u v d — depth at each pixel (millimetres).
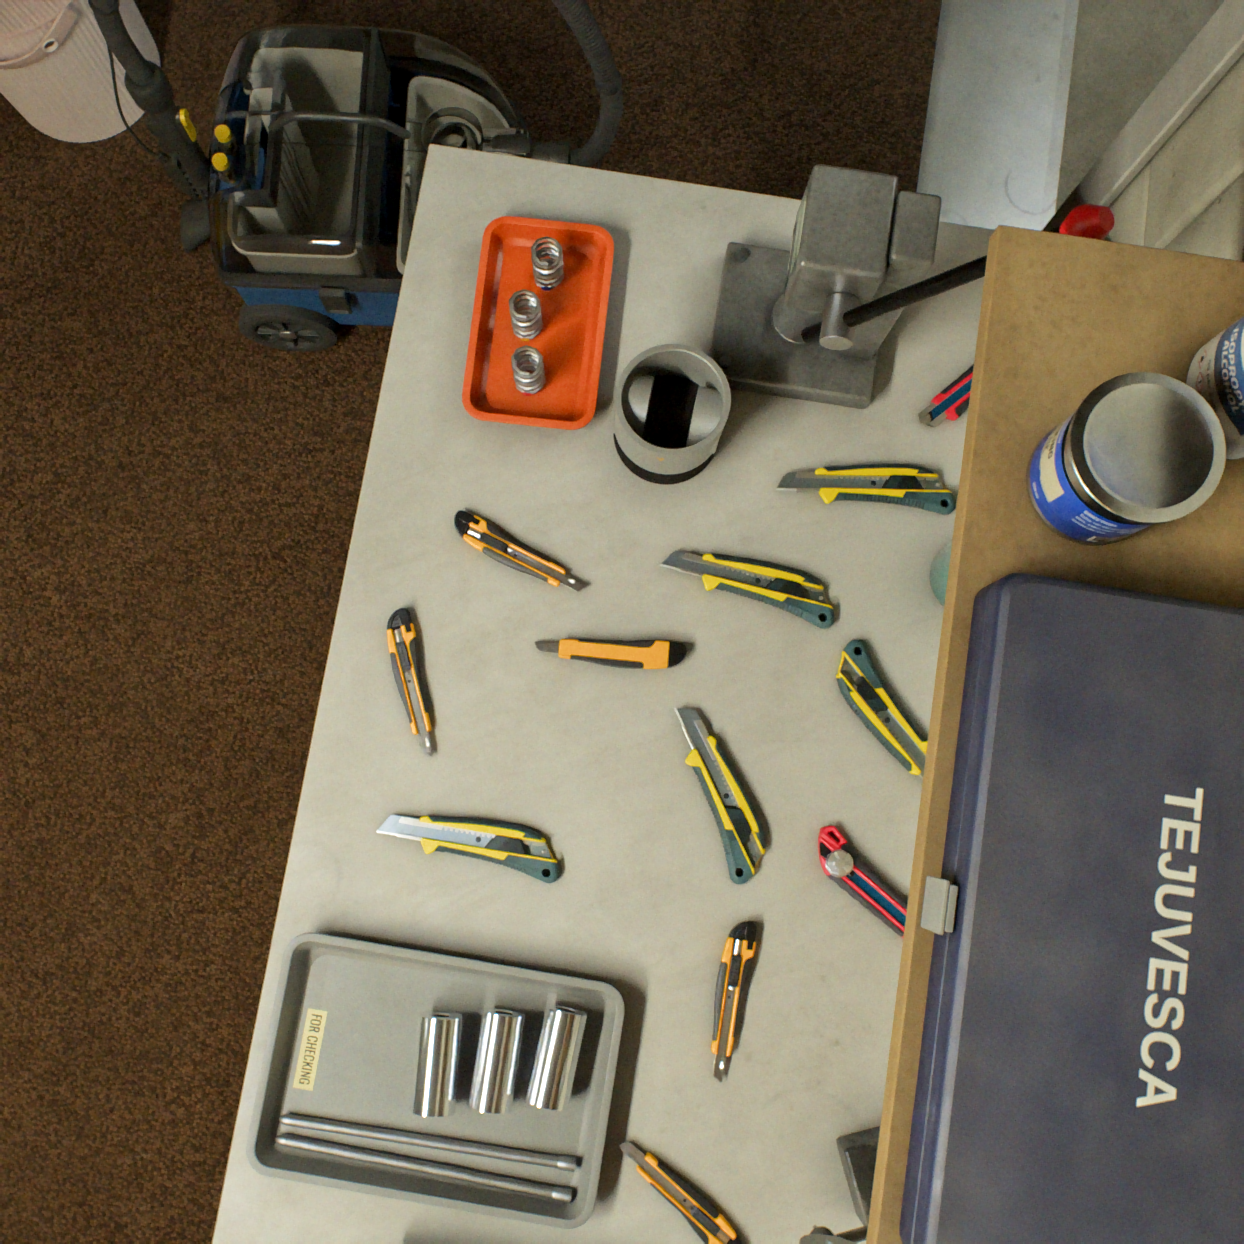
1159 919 603
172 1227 1909
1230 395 644
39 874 1991
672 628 1140
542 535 1154
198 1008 1959
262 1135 1056
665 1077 1080
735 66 2200
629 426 1062
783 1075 1080
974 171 2165
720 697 1130
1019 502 686
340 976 1092
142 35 2105
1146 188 1142
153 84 1659
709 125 2183
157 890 1987
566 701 1130
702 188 1206
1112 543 682
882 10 2215
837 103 2188
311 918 1102
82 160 2178
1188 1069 592
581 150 1802
